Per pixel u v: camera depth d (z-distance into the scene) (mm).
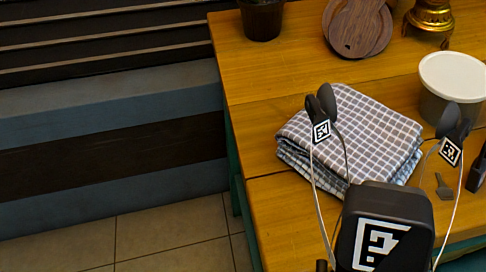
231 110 819
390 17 972
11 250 1278
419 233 269
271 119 803
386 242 276
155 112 1217
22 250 1279
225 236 1324
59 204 1287
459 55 825
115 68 1234
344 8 954
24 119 1121
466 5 1127
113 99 1163
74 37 1169
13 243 1295
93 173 1264
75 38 1167
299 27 1035
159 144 1276
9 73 1159
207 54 1291
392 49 974
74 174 1248
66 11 1133
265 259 600
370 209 274
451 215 657
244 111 817
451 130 443
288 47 973
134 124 1218
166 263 1257
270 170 715
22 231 1300
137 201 1362
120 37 1208
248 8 934
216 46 971
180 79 1228
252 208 662
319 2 1124
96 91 1184
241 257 1275
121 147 1245
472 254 1109
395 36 1013
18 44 1139
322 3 1120
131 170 1296
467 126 439
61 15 1131
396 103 842
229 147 1225
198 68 1267
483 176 682
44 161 1199
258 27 962
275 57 944
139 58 1238
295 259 600
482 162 679
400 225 270
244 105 830
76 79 1220
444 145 431
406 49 975
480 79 773
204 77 1237
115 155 1253
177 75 1241
